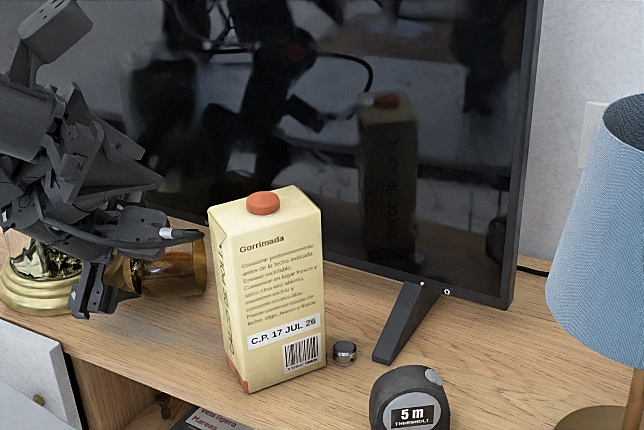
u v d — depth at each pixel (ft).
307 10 2.595
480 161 2.539
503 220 2.597
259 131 2.931
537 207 3.252
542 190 3.206
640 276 1.790
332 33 2.588
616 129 2.022
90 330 3.004
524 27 2.271
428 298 2.982
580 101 2.962
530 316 2.981
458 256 2.751
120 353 2.885
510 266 2.673
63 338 2.970
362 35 2.538
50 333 2.998
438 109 2.527
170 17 2.888
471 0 2.311
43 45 1.943
